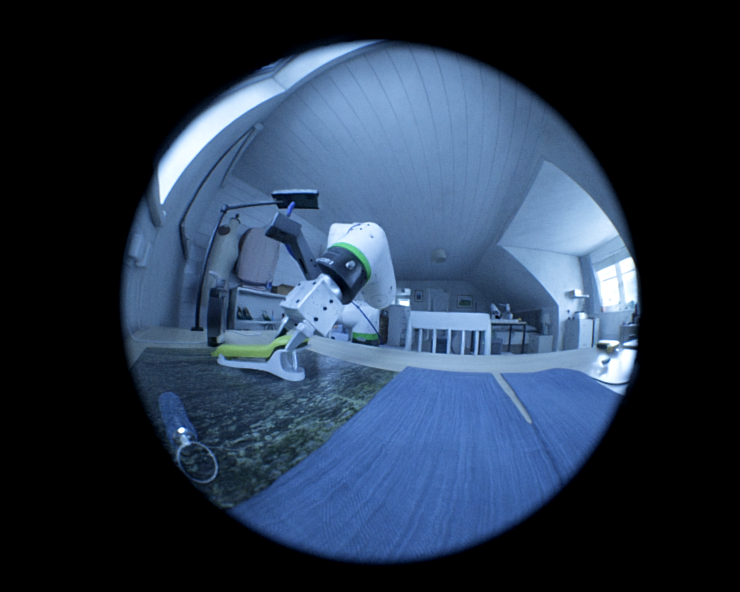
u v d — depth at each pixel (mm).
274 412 94
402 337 3905
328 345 442
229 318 1028
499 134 412
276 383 149
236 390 99
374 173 1193
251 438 52
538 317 2015
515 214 1191
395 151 898
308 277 212
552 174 386
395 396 161
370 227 287
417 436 89
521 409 90
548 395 85
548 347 1515
